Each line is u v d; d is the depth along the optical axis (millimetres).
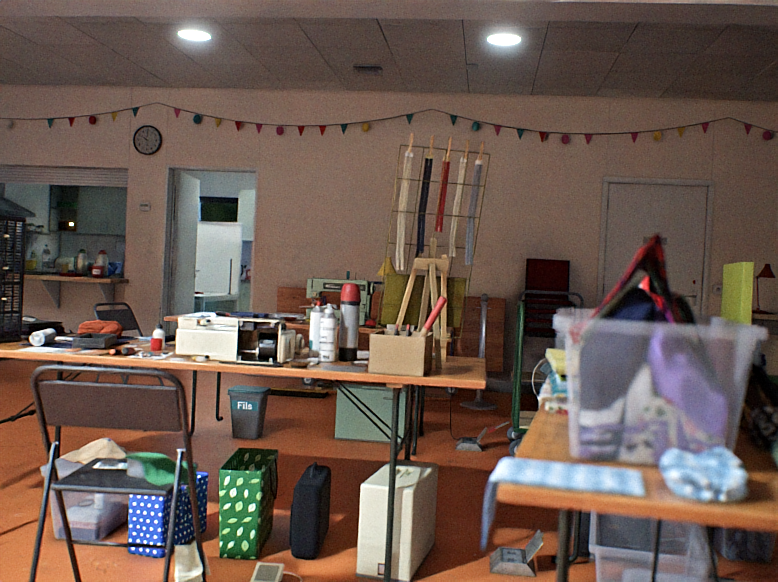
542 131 7872
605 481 1416
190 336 2996
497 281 7997
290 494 4011
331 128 8169
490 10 4698
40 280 8561
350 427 5369
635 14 4632
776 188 7673
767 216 7687
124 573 2885
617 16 4684
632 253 7842
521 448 1690
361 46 6504
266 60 7090
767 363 7707
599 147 7862
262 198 8263
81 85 8463
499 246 7989
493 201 7990
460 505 3964
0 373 7544
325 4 4735
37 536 2315
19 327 3263
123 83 8279
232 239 11139
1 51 7175
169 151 8372
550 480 1404
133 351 3031
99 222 11893
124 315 5689
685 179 7771
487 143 7988
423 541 3136
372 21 5836
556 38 6023
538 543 3094
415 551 3001
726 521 1288
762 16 4542
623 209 7846
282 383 7835
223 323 2955
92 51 7044
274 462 3349
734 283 2864
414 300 3226
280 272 8253
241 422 5248
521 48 6335
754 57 6232
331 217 8182
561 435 1853
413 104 8068
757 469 1592
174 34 6405
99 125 8458
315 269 8210
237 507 3075
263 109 8248
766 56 6186
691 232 7774
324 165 8183
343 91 8149
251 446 5035
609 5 4505
